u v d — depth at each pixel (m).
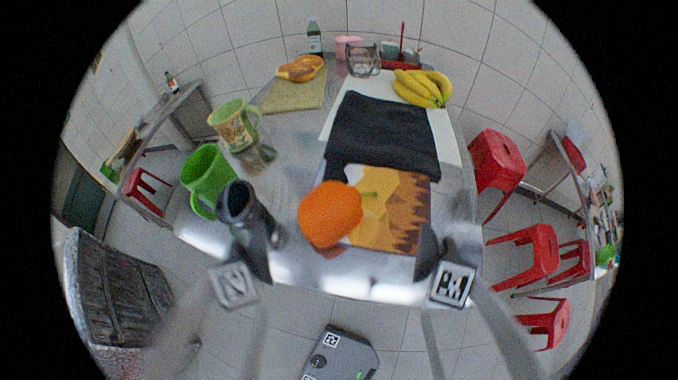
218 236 0.282
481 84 0.550
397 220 0.277
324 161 0.331
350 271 0.252
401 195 0.294
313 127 0.378
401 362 0.718
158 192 1.312
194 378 0.603
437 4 0.285
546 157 0.651
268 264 0.092
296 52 0.656
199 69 0.693
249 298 0.077
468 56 0.456
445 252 0.095
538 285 0.742
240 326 0.835
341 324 0.844
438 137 0.355
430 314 0.826
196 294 0.054
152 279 0.777
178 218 0.302
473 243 0.253
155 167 1.502
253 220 0.234
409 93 0.386
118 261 0.509
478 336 0.708
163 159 1.537
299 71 0.440
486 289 0.054
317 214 0.208
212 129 1.247
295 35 0.565
